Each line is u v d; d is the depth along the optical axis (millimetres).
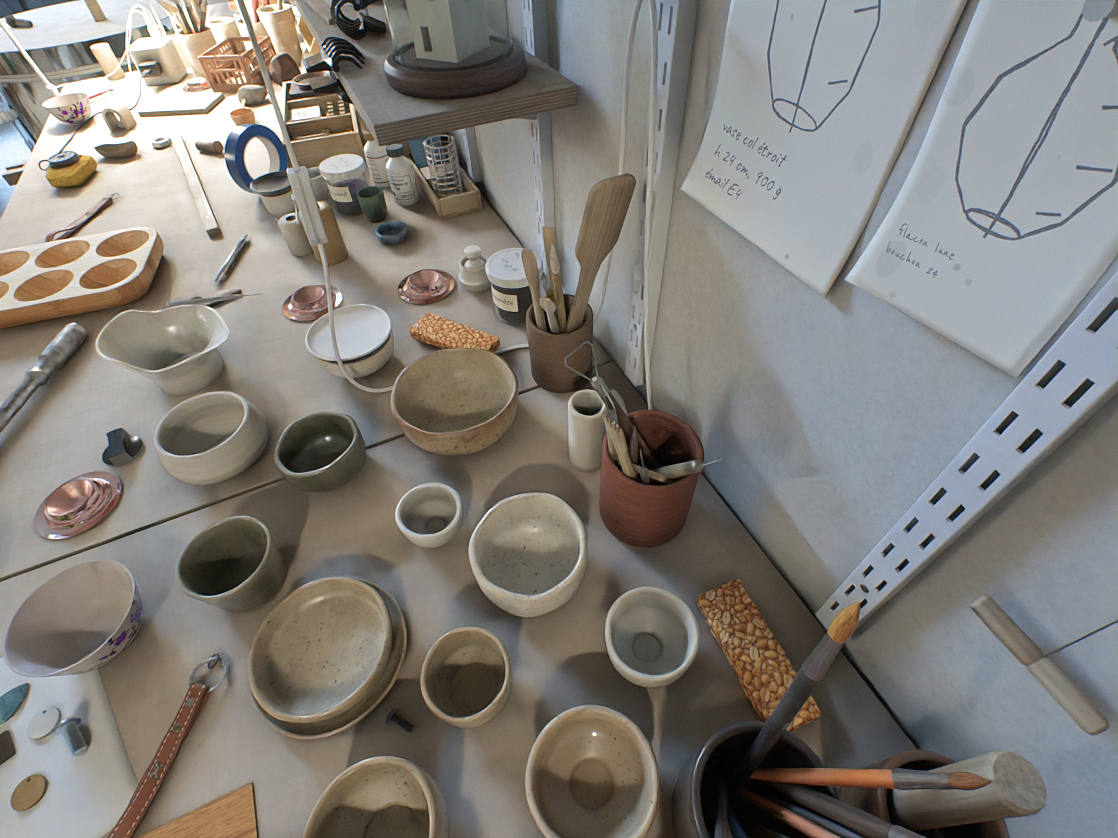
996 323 246
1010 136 219
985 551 297
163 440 552
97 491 553
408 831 369
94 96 1368
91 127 1254
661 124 406
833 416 370
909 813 299
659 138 414
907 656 383
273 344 719
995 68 214
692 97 387
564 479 566
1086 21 184
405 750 407
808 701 409
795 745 327
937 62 233
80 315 772
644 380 619
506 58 489
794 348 382
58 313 749
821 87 290
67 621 460
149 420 634
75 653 448
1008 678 311
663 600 441
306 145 1023
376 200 885
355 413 634
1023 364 241
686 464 401
